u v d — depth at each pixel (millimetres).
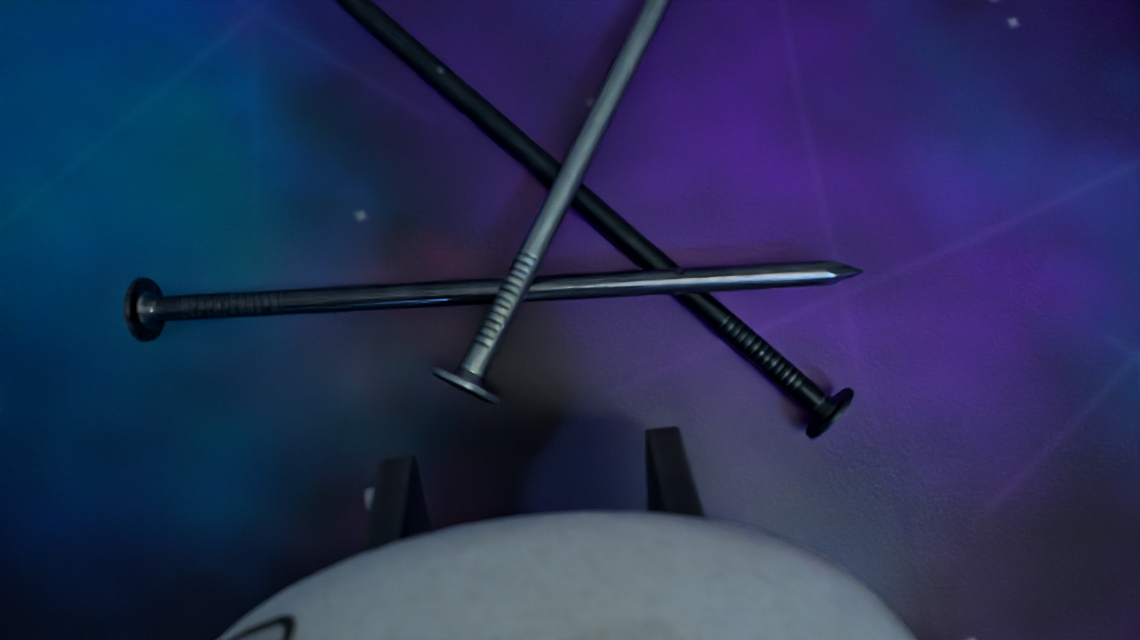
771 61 168
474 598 59
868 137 167
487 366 142
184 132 164
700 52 168
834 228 164
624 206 164
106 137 163
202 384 158
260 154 163
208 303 150
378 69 166
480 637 56
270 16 167
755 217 164
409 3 168
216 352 159
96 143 163
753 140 166
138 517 155
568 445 158
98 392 157
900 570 157
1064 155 167
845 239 164
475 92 160
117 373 158
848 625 63
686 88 167
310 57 166
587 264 162
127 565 154
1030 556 158
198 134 164
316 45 166
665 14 169
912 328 163
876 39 169
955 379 162
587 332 161
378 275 161
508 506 157
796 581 65
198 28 166
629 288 150
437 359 160
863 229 165
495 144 165
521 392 159
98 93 164
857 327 162
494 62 167
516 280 145
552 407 159
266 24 166
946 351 162
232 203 162
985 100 168
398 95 165
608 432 159
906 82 168
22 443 156
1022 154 167
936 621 156
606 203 164
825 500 158
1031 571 158
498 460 158
